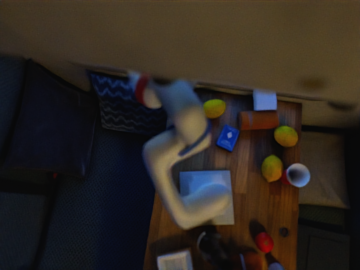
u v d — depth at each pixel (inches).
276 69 10.33
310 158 47.78
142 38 9.43
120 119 46.19
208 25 8.19
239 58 9.83
